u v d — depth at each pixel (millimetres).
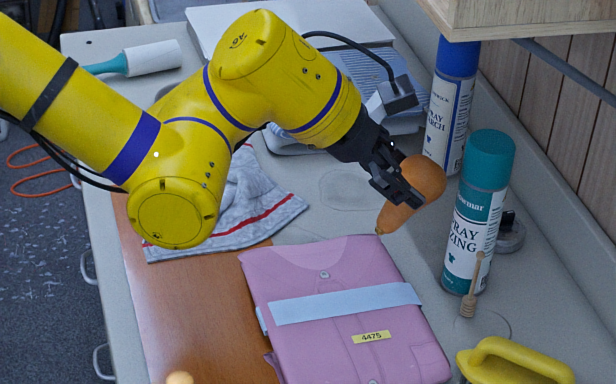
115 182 1090
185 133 1115
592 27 992
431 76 1846
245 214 1448
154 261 1391
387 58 1749
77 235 2776
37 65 1020
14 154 3057
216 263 1399
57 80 1026
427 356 1237
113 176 1078
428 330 1276
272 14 1131
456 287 1370
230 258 1409
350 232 1475
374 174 1239
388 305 1302
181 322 1302
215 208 1072
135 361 1246
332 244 1395
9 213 2833
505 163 1242
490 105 1617
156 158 1071
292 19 1893
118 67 1757
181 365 1242
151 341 1271
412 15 1894
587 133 1374
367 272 1352
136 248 1413
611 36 1276
